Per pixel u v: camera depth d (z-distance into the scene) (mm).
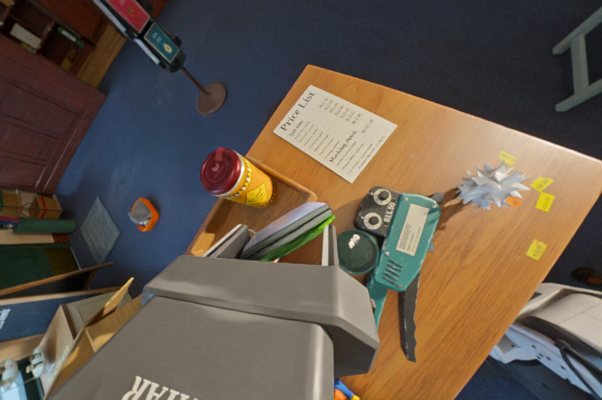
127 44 2463
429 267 234
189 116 1656
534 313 331
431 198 212
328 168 304
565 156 204
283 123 348
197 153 1527
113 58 2543
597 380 233
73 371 213
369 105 299
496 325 200
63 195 2192
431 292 228
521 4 914
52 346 1069
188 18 2017
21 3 2316
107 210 1846
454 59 986
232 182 192
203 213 1388
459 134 248
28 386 1027
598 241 675
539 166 211
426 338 221
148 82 2039
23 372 1060
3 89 1674
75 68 2924
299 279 64
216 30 1779
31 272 1541
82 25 2664
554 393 437
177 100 1770
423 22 1083
